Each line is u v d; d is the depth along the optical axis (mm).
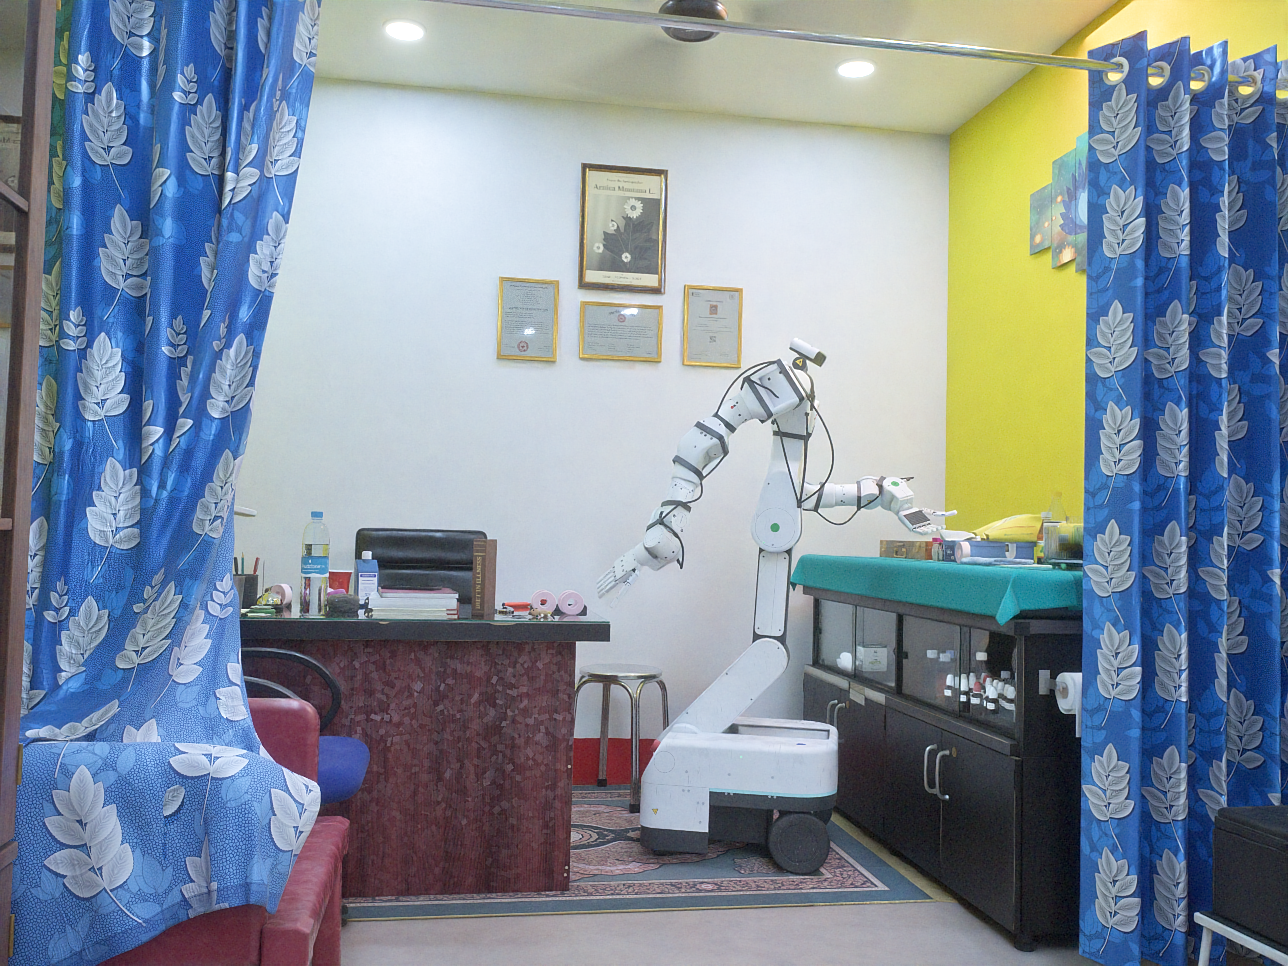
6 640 1310
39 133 1355
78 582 1985
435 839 2984
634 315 4428
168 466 1995
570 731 3058
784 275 4556
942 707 3271
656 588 4411
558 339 4384
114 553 2021
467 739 3009
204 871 1543
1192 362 2568
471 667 3019
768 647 3431
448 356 4308
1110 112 2557
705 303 4481
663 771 3312
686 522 3236
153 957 1554
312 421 4210
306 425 4205
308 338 4220
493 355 4338
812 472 4542
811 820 3234
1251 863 2214
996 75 4097
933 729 3148
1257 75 2590
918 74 4106
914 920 2891
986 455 4287
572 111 4432
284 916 1630
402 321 4283
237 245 2071
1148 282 2563
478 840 3003
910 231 4660
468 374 4318
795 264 4567
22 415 1331
